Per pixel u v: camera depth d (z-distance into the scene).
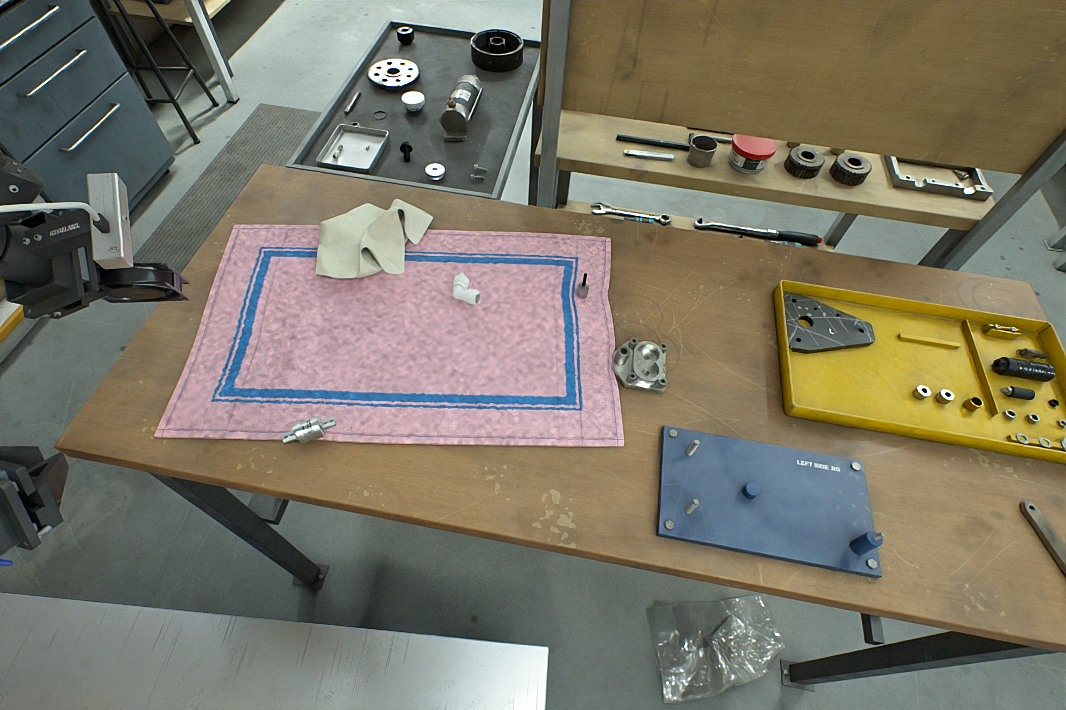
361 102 1.222
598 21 0.861
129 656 0.677
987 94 0.847
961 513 0.699
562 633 1.417
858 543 0.642
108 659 0.675
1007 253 2.292
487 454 0.718
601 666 1.379
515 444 0.723
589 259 0.918
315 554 1.502
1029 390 0.787
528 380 0.780
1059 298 2.159
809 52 0.843
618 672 1.373
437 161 1.117
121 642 0.685
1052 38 0.773
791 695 1.361
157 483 1.594
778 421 0.764
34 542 0.453
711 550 0.660
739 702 1.348
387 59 1.328
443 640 0.702
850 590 0.641
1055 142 0.882
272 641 0.693
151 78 2.753
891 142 0.934
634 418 0.757
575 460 0.718
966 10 0.764
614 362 0.793
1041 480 0.730
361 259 0.830
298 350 0.783
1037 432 0.768
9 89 1.635
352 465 0.702
